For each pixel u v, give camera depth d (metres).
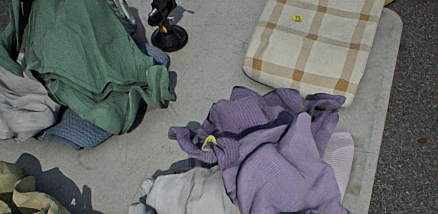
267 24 0.559
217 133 0.456
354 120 0.557
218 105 0.481
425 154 1.244
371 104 0.572
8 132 0.471
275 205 0.341
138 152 0.530
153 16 0.570
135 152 0.530
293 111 0.502
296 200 0.360
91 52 0.454
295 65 0.542
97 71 0.472
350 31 0.556
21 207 0.416
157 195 0.403
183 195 0.404
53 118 0.493
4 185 0.442
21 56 0.525
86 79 0.459
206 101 0.574
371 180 0.510
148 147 0.534
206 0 0.688
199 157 0.399
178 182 0.387
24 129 0.473
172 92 0.583
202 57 0.619
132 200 0.495
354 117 0.560
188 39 0.639
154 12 0.562
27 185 0.437
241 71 0.604
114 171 0.516
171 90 0.585
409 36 1.512
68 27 0.422
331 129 0.466
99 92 0.477
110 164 0.521
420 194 1.174
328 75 0.535
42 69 0.442
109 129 0.488
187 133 0.404
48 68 0.434
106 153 0.530
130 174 0.513
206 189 0.406
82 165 0.520
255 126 0.458
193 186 0.414
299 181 0.361
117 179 0.510
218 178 0.410
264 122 0.460
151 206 0.412
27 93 0.477
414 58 1.454
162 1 0.557
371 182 0.509
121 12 0.575
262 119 0.460
